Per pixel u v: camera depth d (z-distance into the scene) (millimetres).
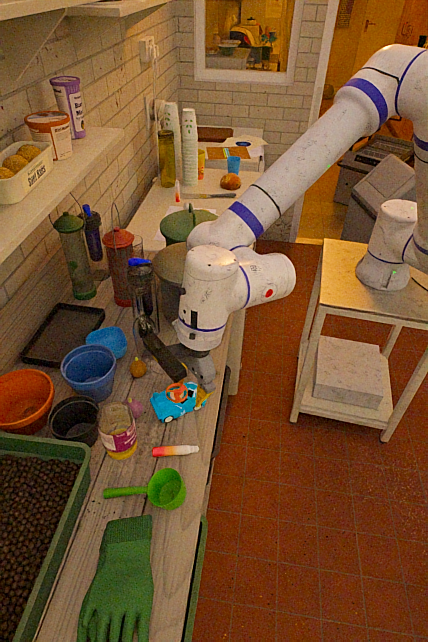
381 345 2356
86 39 1217
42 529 694
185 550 723
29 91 1041
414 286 1520
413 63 839
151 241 1567
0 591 626
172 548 725
